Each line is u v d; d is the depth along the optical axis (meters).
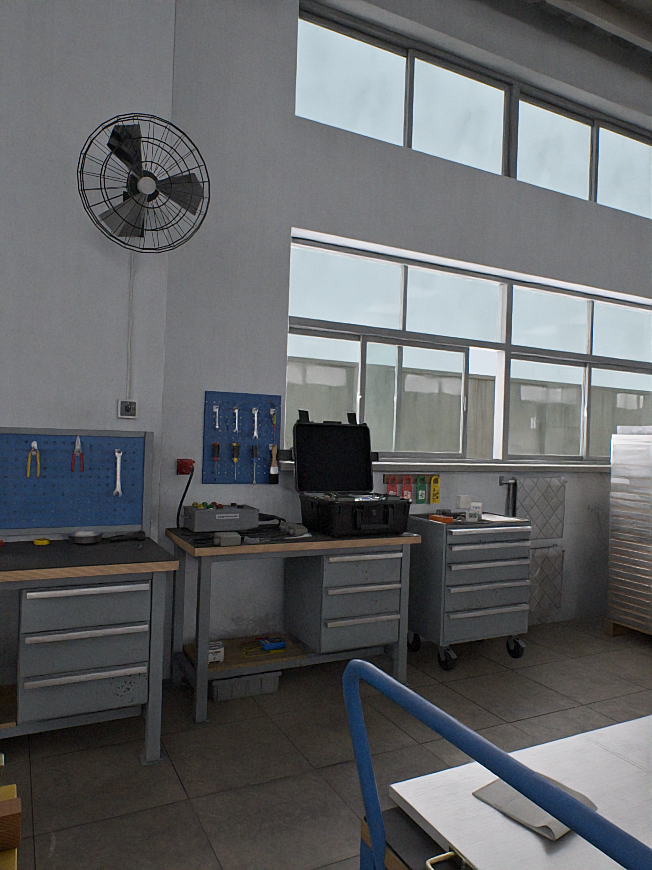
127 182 2.503
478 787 1.201
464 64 4.246
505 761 0.687
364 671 0.952
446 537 3.436
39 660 2.229
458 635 3.480
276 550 2.859
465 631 3.502
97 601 2.316
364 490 3.618
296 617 3.282
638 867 0.533
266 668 3.038
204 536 2.964
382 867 1.062
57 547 2.576
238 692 3.012
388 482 3.797
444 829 1.068
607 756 1.338
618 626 4.213
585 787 1.213
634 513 4.078
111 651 2.341
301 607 3.230
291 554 2.943
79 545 2.637
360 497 3.412
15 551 2.464
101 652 2.325
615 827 0.571
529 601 4.233
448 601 3.445
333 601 3.049
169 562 2.391
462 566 3.443
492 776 1.243
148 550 2.575
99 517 2.813
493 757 0.699
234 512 3.133
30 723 2.342
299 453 3.465
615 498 4.212
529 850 1.020
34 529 2.687
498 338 4.508
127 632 2.334
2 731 2.298
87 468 2.787
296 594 3.291
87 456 2.786
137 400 2.880
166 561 2.386
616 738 1.422
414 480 3.906
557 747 1.371
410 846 1.053
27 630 2.209
